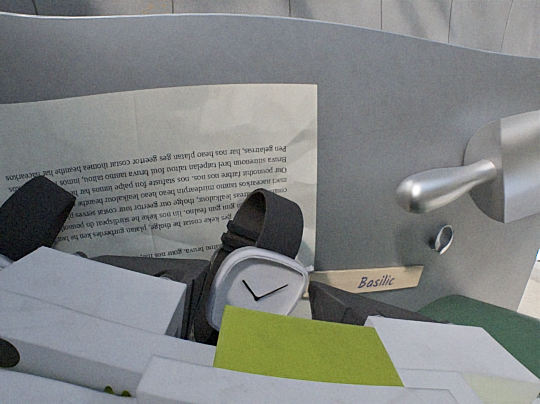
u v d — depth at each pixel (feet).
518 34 4.007
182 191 0.451
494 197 0.554
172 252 0.477
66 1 2.292
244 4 2.781
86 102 0.367
